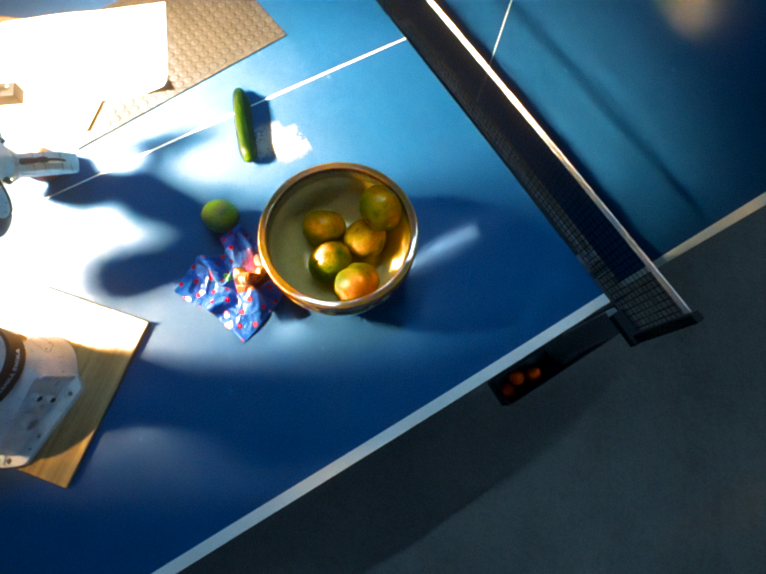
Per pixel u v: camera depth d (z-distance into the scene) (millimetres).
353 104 981
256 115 968
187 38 1036
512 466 1444
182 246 863
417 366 793
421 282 846
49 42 1016
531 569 1347
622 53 925
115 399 767
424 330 815
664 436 1481
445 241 874
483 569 1345
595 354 1569
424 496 1411
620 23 897
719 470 1448
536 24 1093
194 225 878
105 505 712
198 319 816
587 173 1182
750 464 1455
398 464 1441
